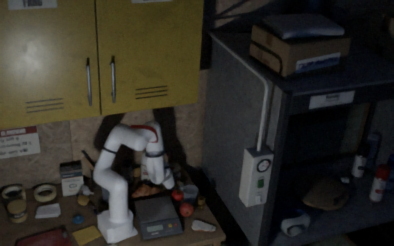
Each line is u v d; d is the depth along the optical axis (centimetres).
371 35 211.7
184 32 187.4
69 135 223.4
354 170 256.1
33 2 161.0
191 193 232.3
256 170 182.5
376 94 185.2
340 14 231.4
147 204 216.9
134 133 193.2
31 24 164.4
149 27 181.0
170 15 181.8
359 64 196.4
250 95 194.5
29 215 212.6
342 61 186.4
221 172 235.6
